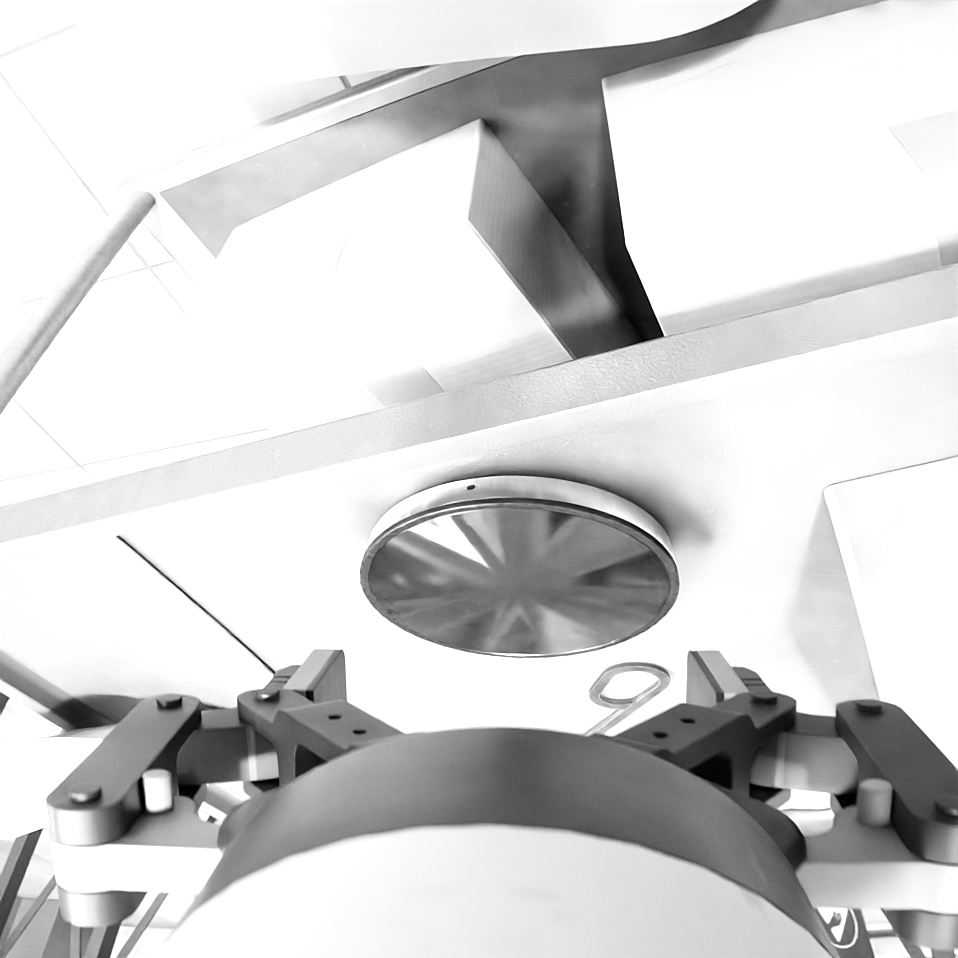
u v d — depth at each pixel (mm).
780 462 346
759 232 487
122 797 148
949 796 133
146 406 1284
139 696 550
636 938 70
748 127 561
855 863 130
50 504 428
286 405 760
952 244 476
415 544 371
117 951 3542
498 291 653
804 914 91
